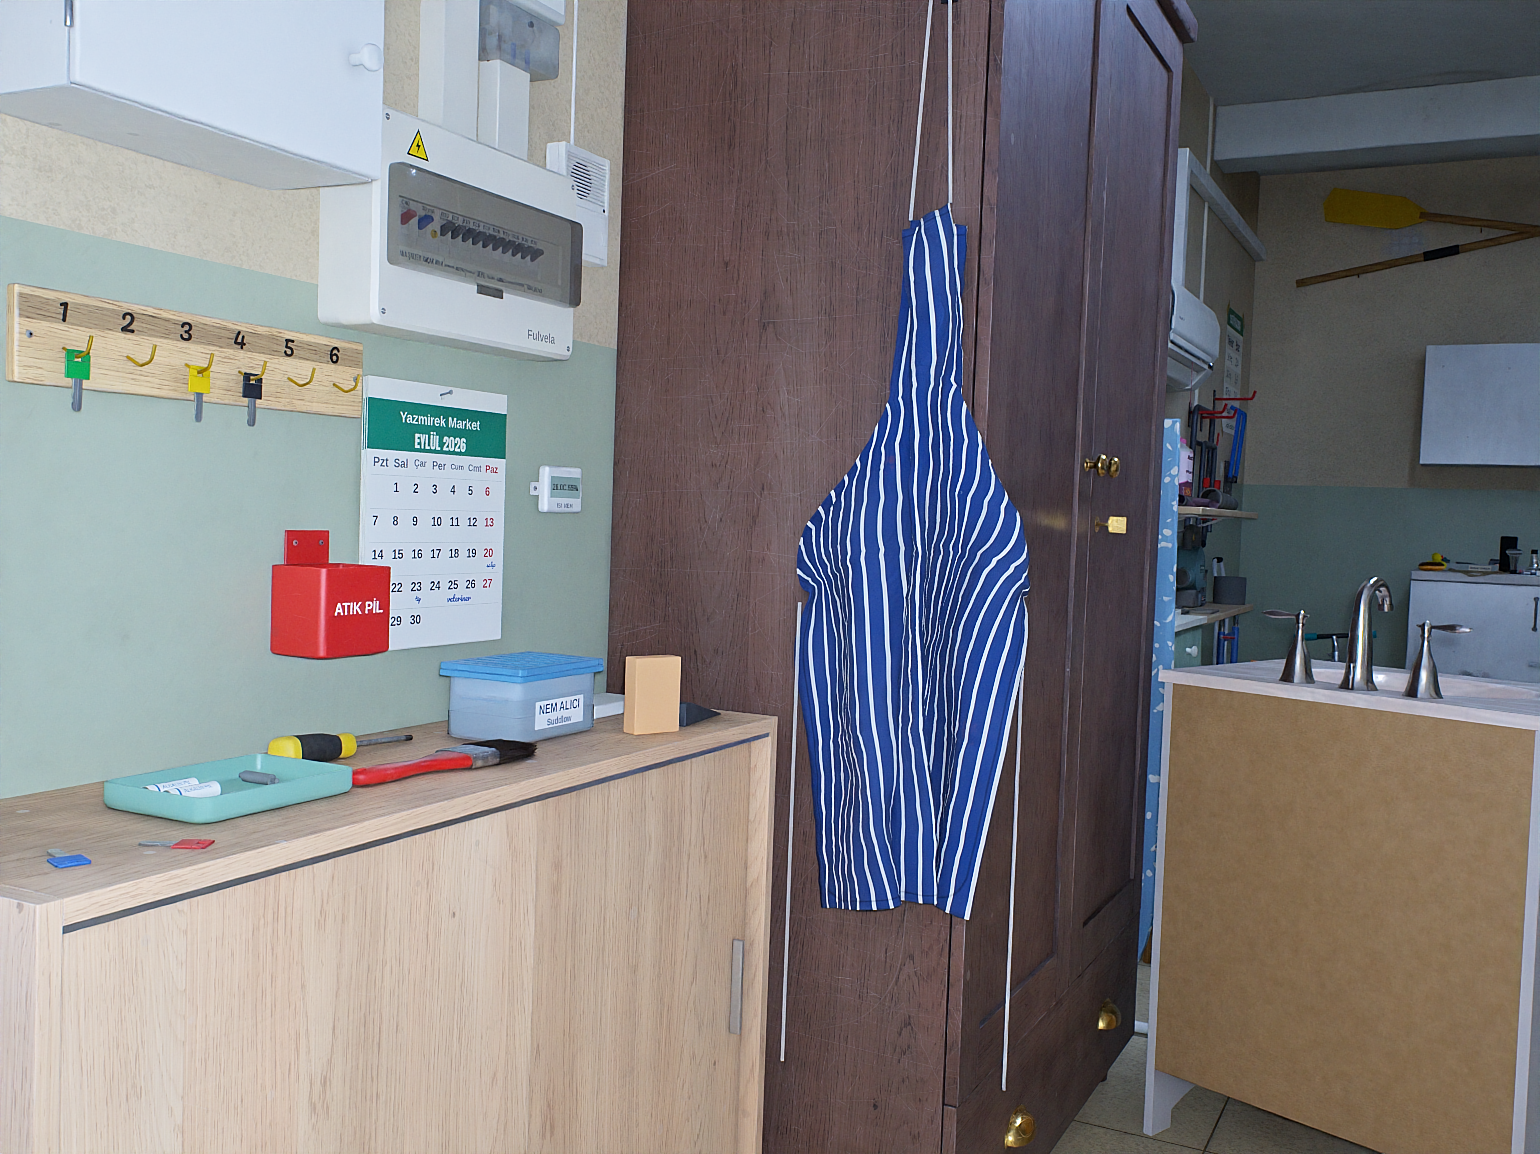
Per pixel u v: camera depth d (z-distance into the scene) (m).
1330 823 2.214
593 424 1.925
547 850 1.411
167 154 1.261
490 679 1.514
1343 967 2.200
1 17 1.083
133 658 1.289
